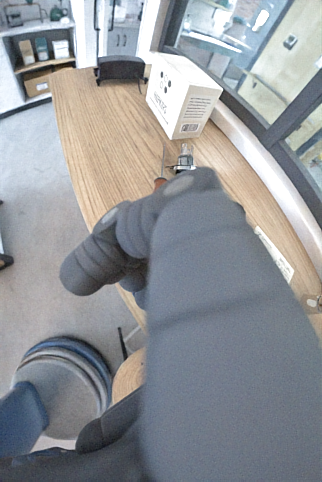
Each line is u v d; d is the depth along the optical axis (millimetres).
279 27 715
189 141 263
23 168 1043
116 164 202
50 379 462
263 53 952
